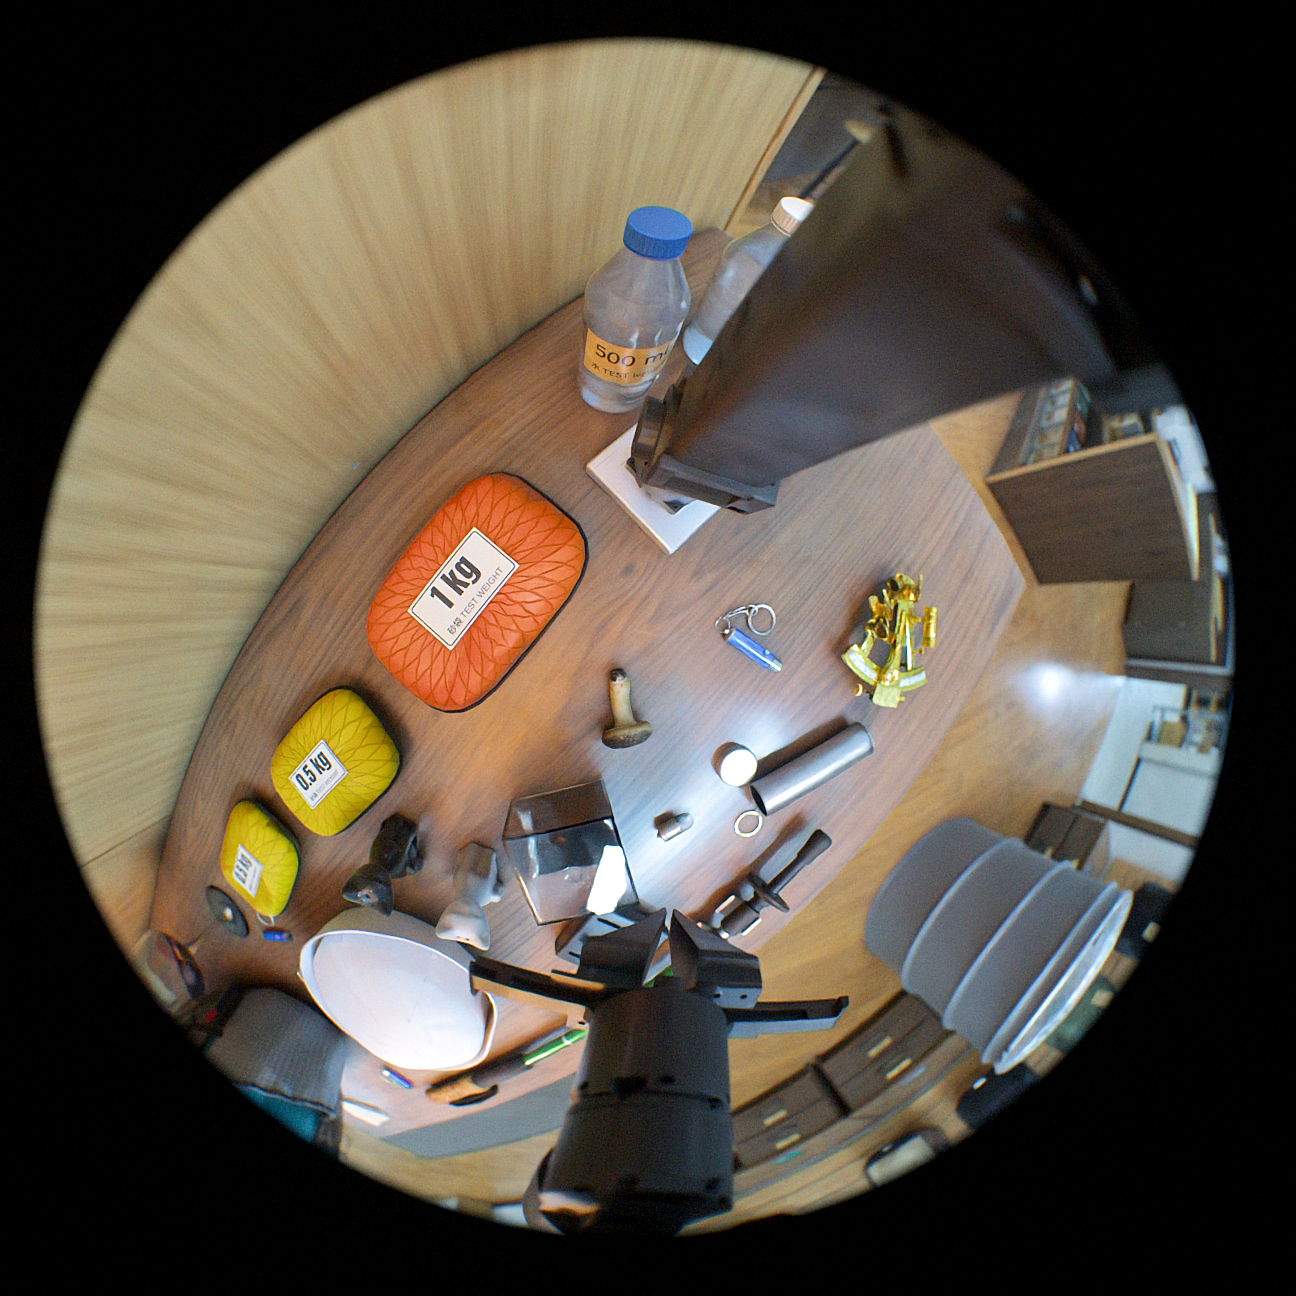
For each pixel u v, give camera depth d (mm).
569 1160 60
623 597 374
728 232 406
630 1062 106
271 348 144
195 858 309
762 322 97
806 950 1244
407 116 67
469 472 353
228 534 221
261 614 334
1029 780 1391
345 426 266
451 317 259
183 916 297
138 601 153
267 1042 201
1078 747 1471
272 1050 194
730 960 168
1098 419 870
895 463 409
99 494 83
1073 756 1464
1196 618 887
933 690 423
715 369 139
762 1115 1119
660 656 380
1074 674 1429
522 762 367
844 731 390
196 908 304
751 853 399
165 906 290
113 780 170
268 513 253
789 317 81
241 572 264
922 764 425
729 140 206
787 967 1237
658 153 197
